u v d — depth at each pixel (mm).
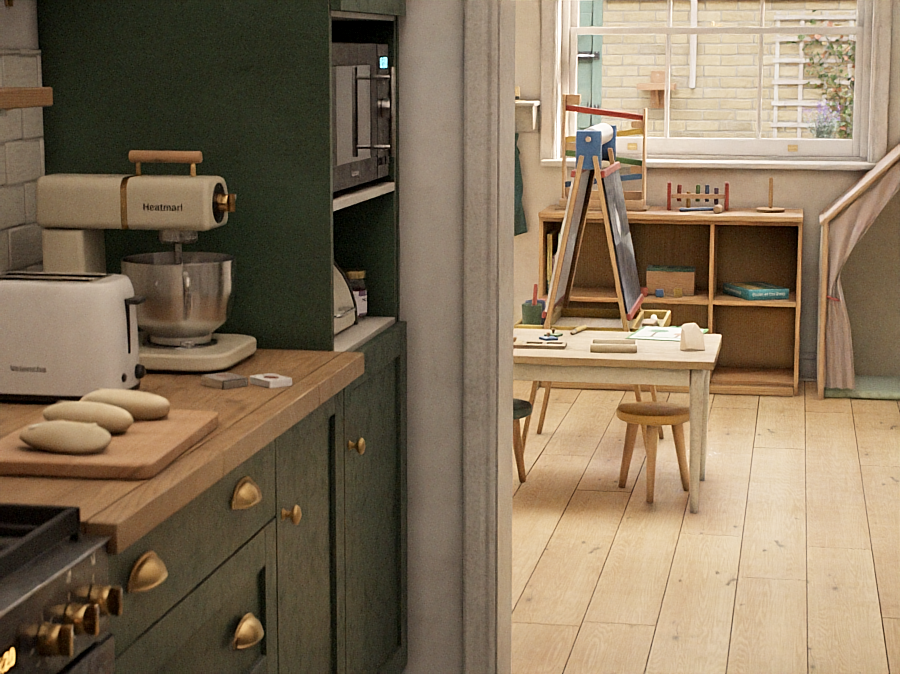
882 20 7895
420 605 4045
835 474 6387
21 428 2584
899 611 4831
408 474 4006
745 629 4678
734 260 8148
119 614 2110
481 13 3808
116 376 2872
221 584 2692
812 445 6854
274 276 3386
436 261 3924
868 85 8071
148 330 3203
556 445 6849
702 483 6251
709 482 6265
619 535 5580
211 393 2967
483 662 4022
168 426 2599
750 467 6496
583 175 6640
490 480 3956
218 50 3342
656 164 8124
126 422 2532
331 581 3381
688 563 5277
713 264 7819
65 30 3391
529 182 8301
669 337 6174
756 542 5504
